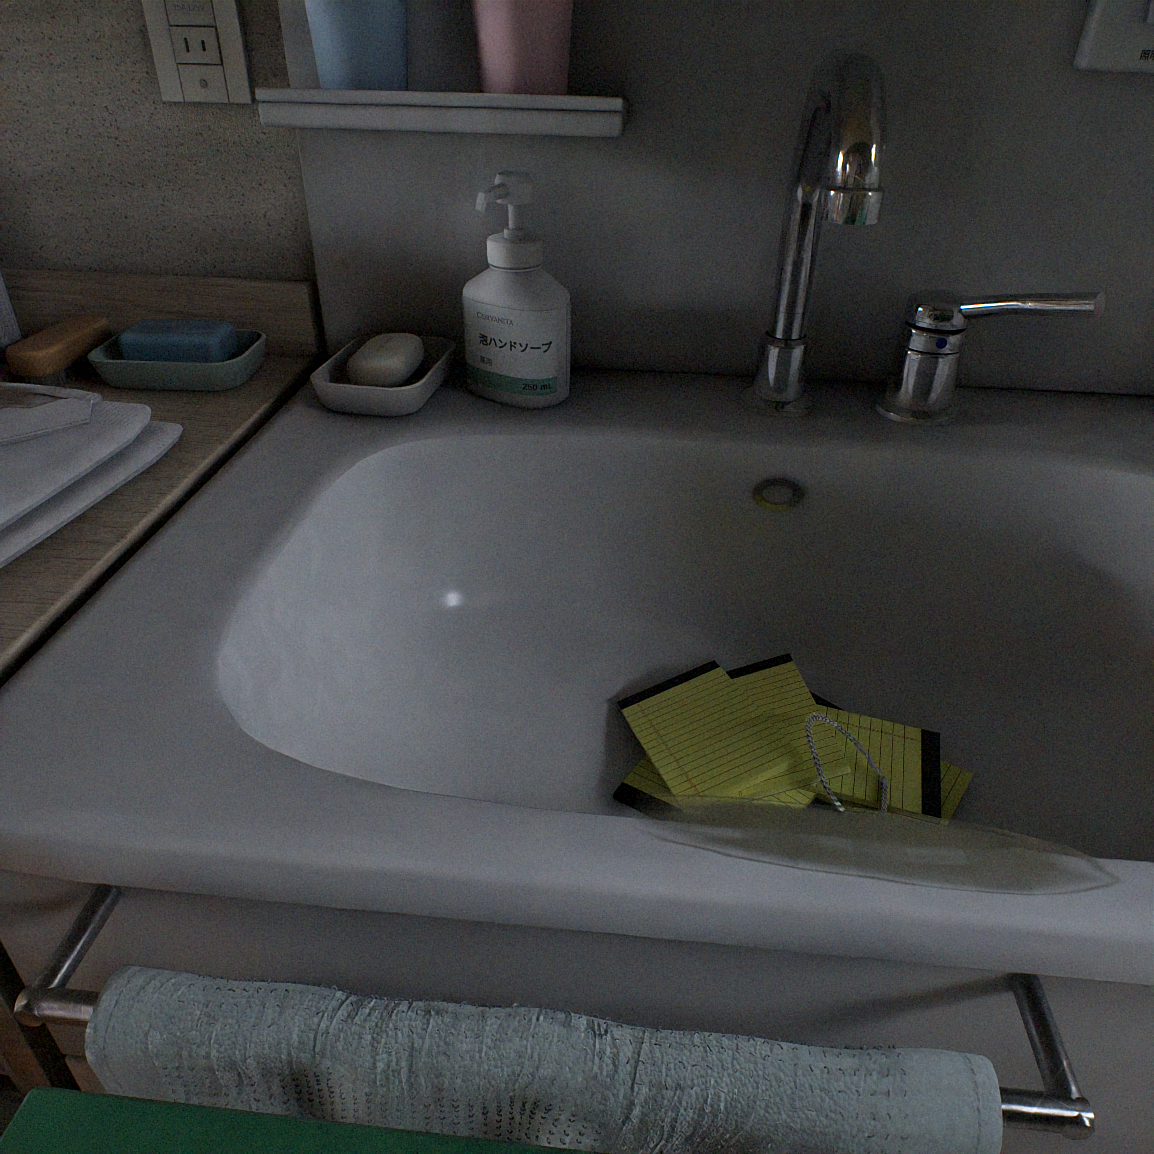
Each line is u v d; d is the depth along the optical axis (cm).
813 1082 29.8
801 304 63.3
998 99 61.2
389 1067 30.5
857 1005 36.4
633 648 67.5
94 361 67.1
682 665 66.3
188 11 63.8
